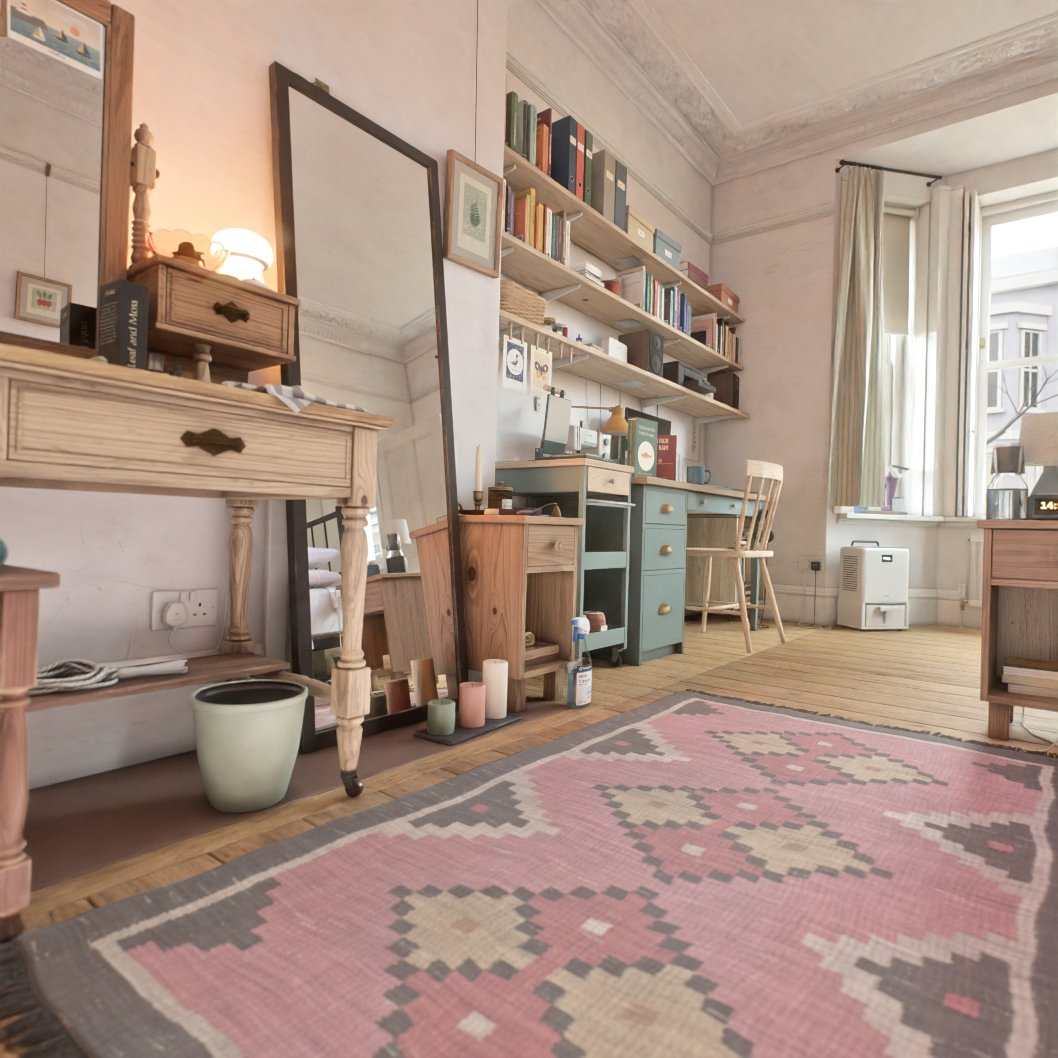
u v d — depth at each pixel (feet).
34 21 3.911
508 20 9.295
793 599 13.452
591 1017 2.316
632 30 10.790
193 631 5.029
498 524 6.320
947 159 13.096
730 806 4.145
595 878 3.237
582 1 10.241
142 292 3.950
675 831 3.780
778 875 3.320
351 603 4.152
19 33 3.856
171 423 3.267
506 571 6.247
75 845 3.479
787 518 13.637
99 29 4.175
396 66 6.456
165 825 3.734
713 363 13.726
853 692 7.419
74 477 2.946
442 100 6.942
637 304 10.870
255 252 4.740
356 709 4.145
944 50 11.173
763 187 14.084
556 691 6.728
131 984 2.414
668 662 8.862
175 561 4.917
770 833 3.789
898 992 2.480
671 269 11.531
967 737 5.832
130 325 3.897
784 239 13.791
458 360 7.197
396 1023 2.261
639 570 8.563
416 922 2.834
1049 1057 2.190
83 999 2.338
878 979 2.554
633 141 12.057
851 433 13.076
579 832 3.726
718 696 7.067
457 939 2.731
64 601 4.369
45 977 2.448
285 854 3.393
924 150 12.815
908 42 11.016
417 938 2.728
